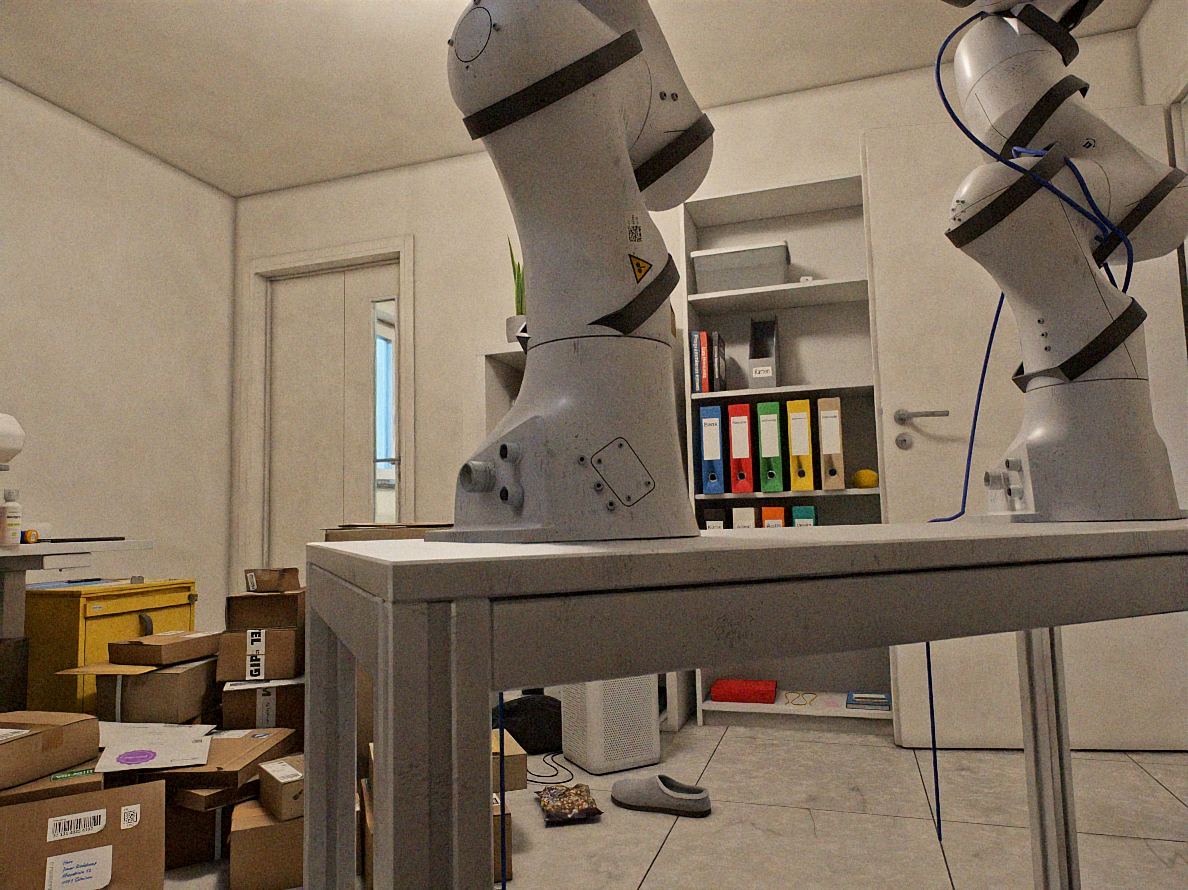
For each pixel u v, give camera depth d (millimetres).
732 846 1740
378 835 305
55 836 1489
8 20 2570
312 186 3848
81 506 3105
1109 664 2365
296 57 2812
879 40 2798
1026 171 775
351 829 657
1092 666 2371
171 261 3590
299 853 1602
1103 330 768
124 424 3310
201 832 1729
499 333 3459
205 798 1651
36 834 1480
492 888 297
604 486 515
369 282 3826
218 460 3798
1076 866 1010
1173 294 2434
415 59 2842
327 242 3793
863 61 2925
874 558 389
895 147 2583
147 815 1571
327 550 512
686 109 610
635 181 546
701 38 2760
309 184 3854
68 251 3108
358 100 3105
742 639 355
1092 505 753
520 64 495
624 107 546
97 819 1532
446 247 3580
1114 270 2462
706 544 389
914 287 2536
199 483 3679
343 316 3858
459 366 3510
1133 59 2755
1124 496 745
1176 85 2444
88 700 2202
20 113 2952
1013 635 2407
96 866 1488
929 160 2565
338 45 2748
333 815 658
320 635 661
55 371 3031
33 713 1789
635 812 1957
